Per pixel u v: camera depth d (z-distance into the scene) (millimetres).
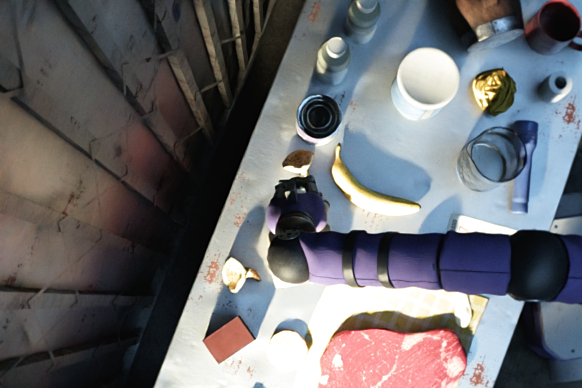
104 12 1114
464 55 1724
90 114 1232
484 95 1681
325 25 1729
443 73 1593
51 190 1184
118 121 1401
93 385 2005
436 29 1729
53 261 1326
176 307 2552
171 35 1414
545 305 2186
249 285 1682
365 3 1554
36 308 1224
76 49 1063
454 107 1715
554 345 2176
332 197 1698
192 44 1736
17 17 846
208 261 1686
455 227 1692
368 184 1700
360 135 1709
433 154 1706
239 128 2600
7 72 809
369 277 1271
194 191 2408
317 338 1672
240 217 1694
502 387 2416
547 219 1695
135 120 1388
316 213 1453
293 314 1677
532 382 2420
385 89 1717
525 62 1724
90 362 1932
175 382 1664
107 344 1907
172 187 2153
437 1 1734
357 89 1717
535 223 1695
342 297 1679
